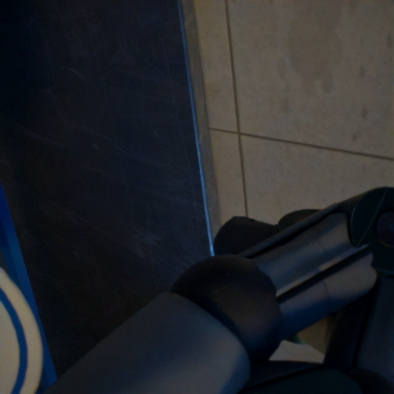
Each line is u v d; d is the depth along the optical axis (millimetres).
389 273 207
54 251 965
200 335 188
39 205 932
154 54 772
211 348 187
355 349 203
